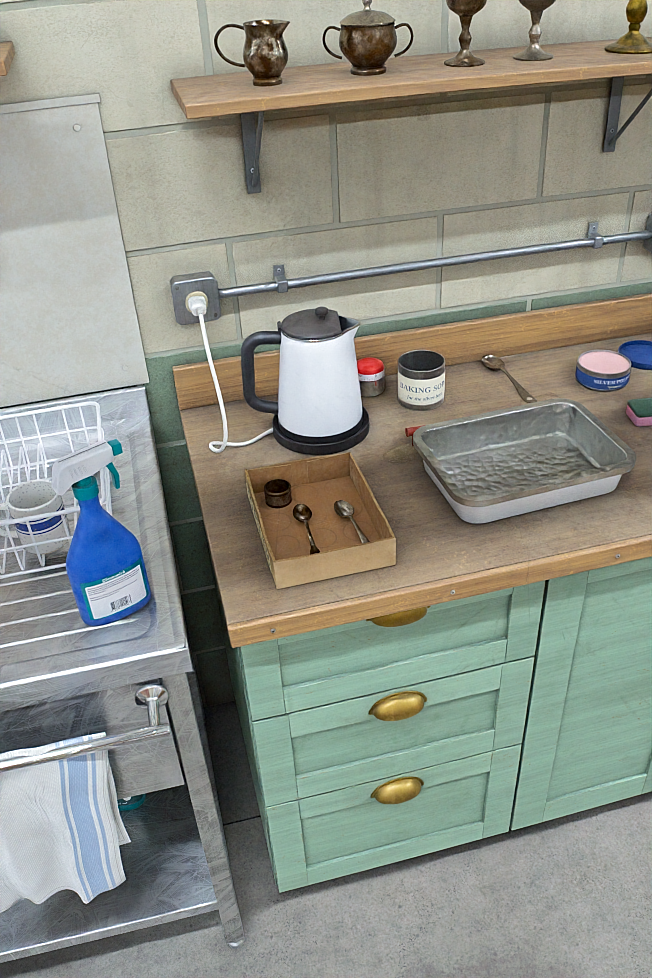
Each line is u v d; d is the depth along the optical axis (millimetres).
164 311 1579
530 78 1275
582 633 1465
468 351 1766
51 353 1566
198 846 1674
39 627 1214
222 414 1494
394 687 1409
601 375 1640
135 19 1297
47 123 1346
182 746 1305
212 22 1327
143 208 1463
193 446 1570
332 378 1465
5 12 1248
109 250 1486
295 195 1516
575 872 1796
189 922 1749
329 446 1515
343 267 1617
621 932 1685
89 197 1427
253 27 1208
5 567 1326
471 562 1273
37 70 1303
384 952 1681
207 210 1493
